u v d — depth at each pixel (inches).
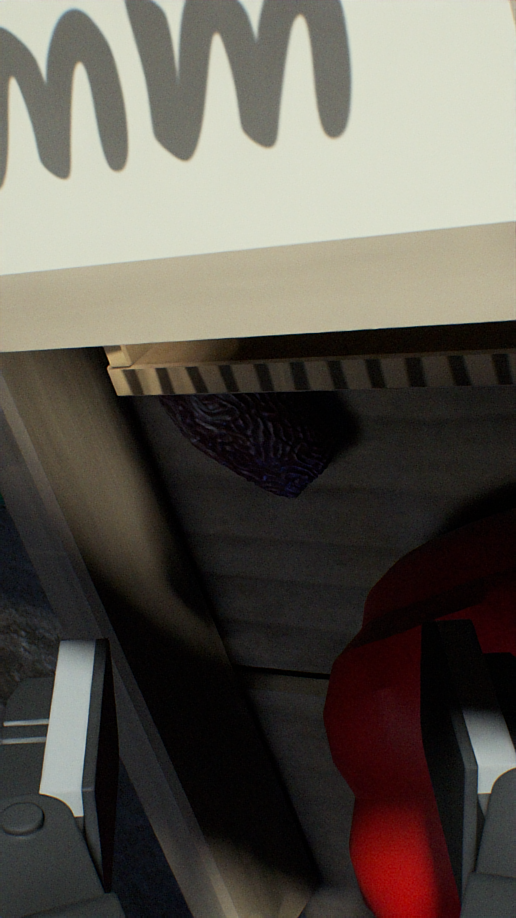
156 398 12.30
